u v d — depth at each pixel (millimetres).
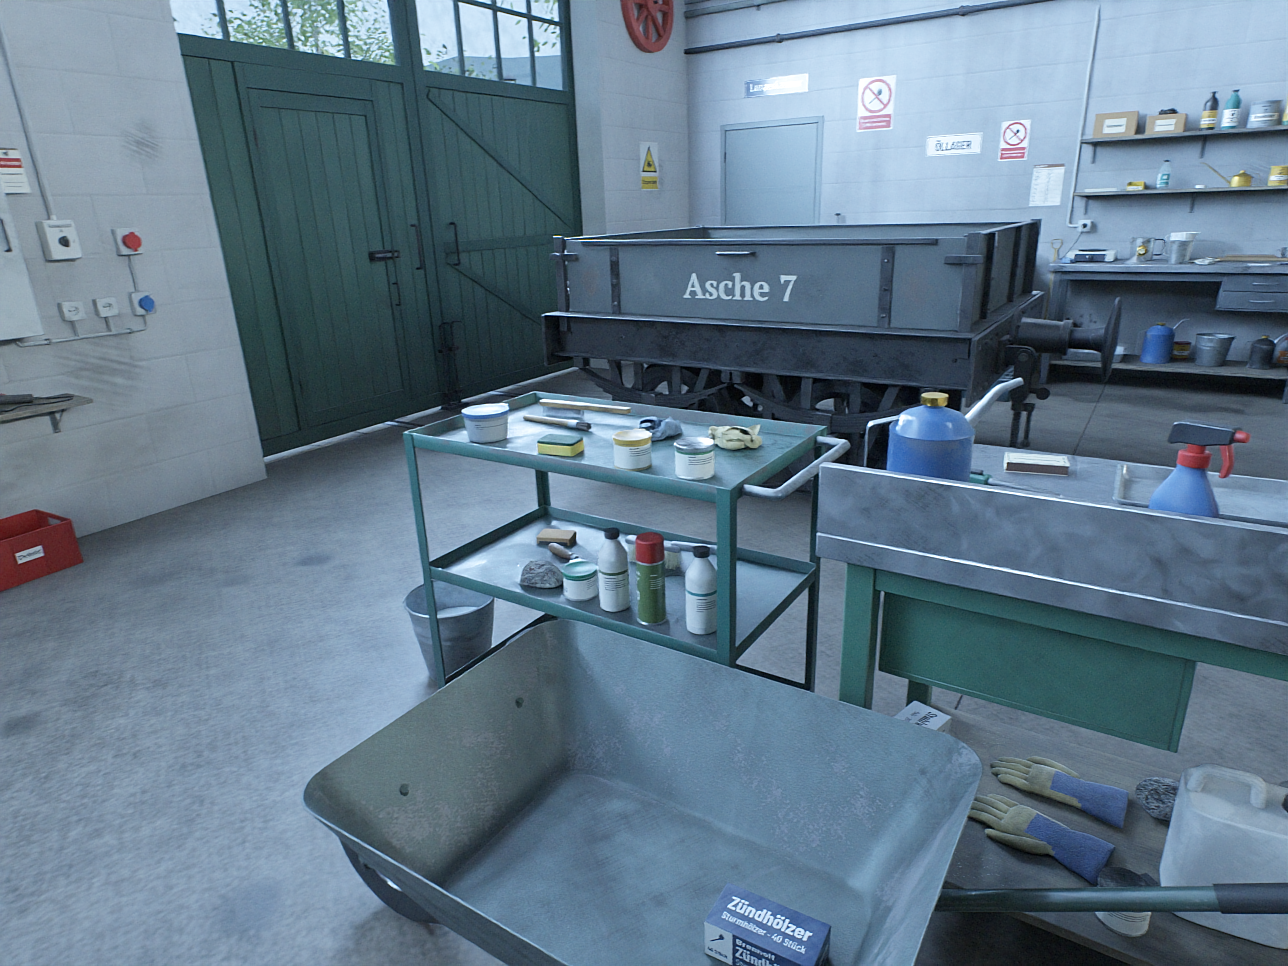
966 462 1291
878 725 1282
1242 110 5428
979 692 1370
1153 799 1623
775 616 1814
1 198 3170
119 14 3572
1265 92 5340
